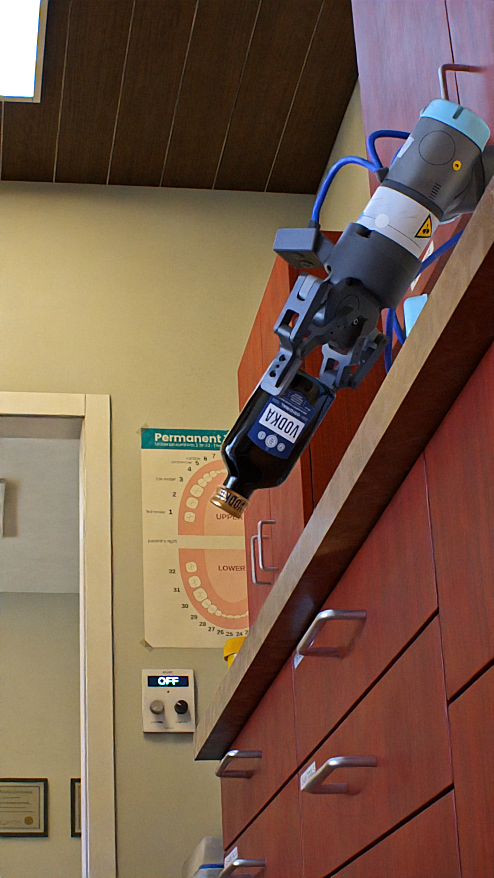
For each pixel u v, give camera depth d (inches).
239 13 137.98
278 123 153.80
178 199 163.24
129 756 138.80
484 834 33.75
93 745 138.28
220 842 108.07
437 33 73.42
